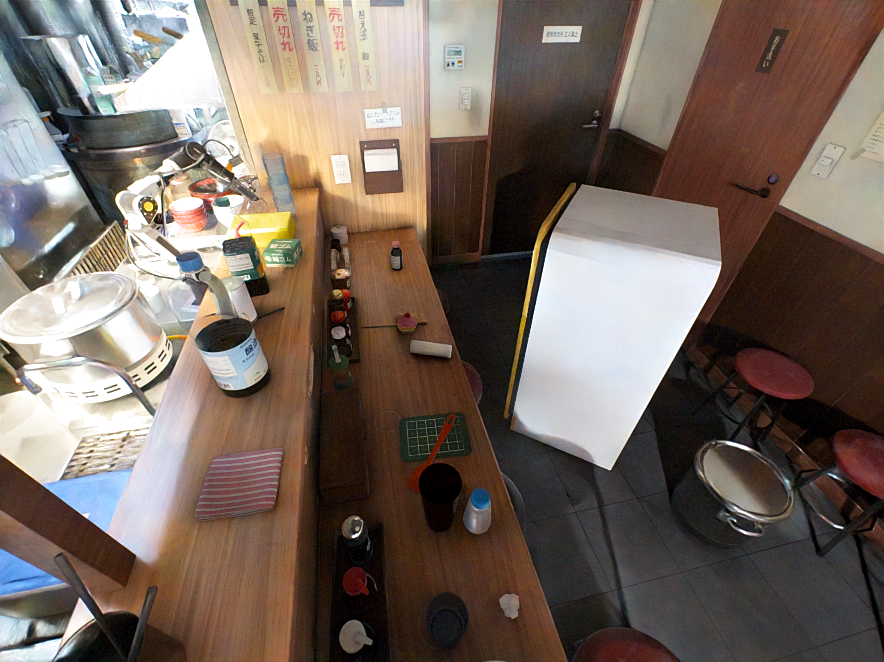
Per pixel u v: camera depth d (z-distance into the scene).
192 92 1.439
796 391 1.639
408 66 1.512
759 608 1.428
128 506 0.651
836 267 1.604
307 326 1.005
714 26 1.977
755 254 1.932
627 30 2.441
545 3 2.284
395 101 1.579
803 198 1.690
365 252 1.747
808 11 1.581
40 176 2.379
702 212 1.419
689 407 2.124
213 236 1.623
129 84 1.479
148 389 1.164
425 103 2.420
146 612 0.399
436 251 3.129
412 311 1.426
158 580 0.570
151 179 1.179
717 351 2.224
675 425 2.034
